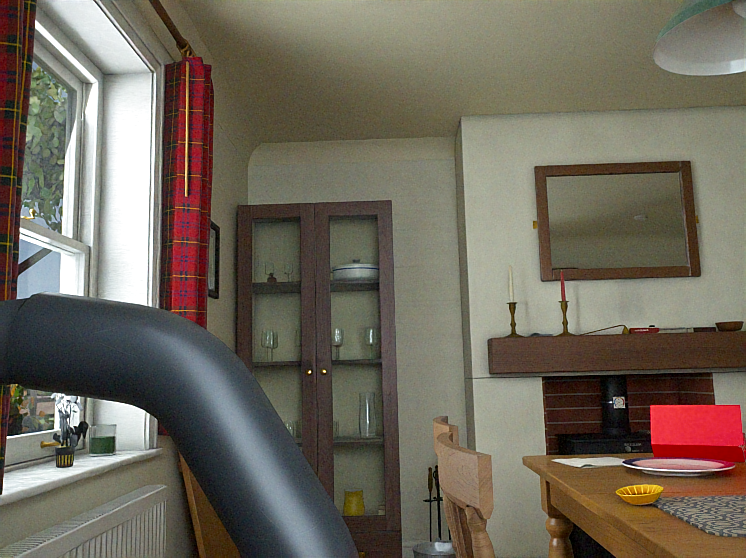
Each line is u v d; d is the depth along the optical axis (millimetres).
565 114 3612
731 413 1978
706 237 3496
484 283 3503
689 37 1811
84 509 1833
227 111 3428
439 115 3621
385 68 3053
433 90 3302
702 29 1809
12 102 1236
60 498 1705
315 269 3931
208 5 2506
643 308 3457
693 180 3539
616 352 3284
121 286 2356
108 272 2364
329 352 3501
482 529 1036
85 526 1626
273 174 4057
